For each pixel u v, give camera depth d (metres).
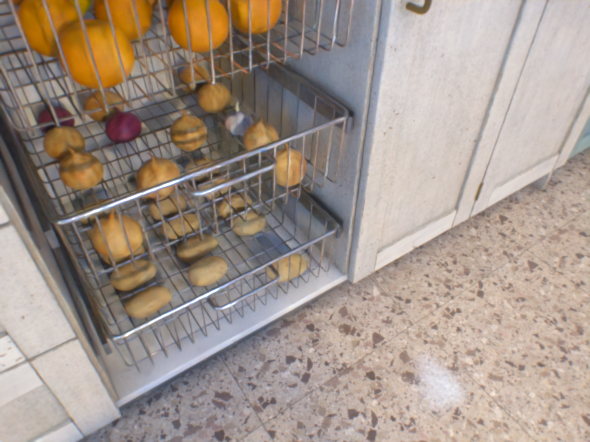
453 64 0.767
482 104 0.893
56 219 0.533
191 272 0.916
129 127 0.858
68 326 0.602
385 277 1.147
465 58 0.776
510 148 1.077
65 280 0.792
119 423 0.881
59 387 0.658
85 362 0.659
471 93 0.848
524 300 1.104
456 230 1.270
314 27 0.689
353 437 0.869
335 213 0.923
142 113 1.127
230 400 0.916
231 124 0.891
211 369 0.963
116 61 0.513
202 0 0.577
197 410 0.901
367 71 0.682
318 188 0.942
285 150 0.768
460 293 1.115
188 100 1.179
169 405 0.907
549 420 0.899
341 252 0.966
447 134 0.883
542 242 1.243
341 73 0.734
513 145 1.077
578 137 1.316
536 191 1.396
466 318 1.064
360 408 0.909
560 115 1.131
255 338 1.017
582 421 0.899
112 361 0.844
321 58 0.763
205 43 0.592
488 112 0.912
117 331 0.889
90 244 1.050
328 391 0.933
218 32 0.591
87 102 0.904
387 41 0.637
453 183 1.014
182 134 0.832
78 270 0.788
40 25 0.557
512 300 1.103
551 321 1.063
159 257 1.026
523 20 0.794
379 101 0.699
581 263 1.191
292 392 0.930
